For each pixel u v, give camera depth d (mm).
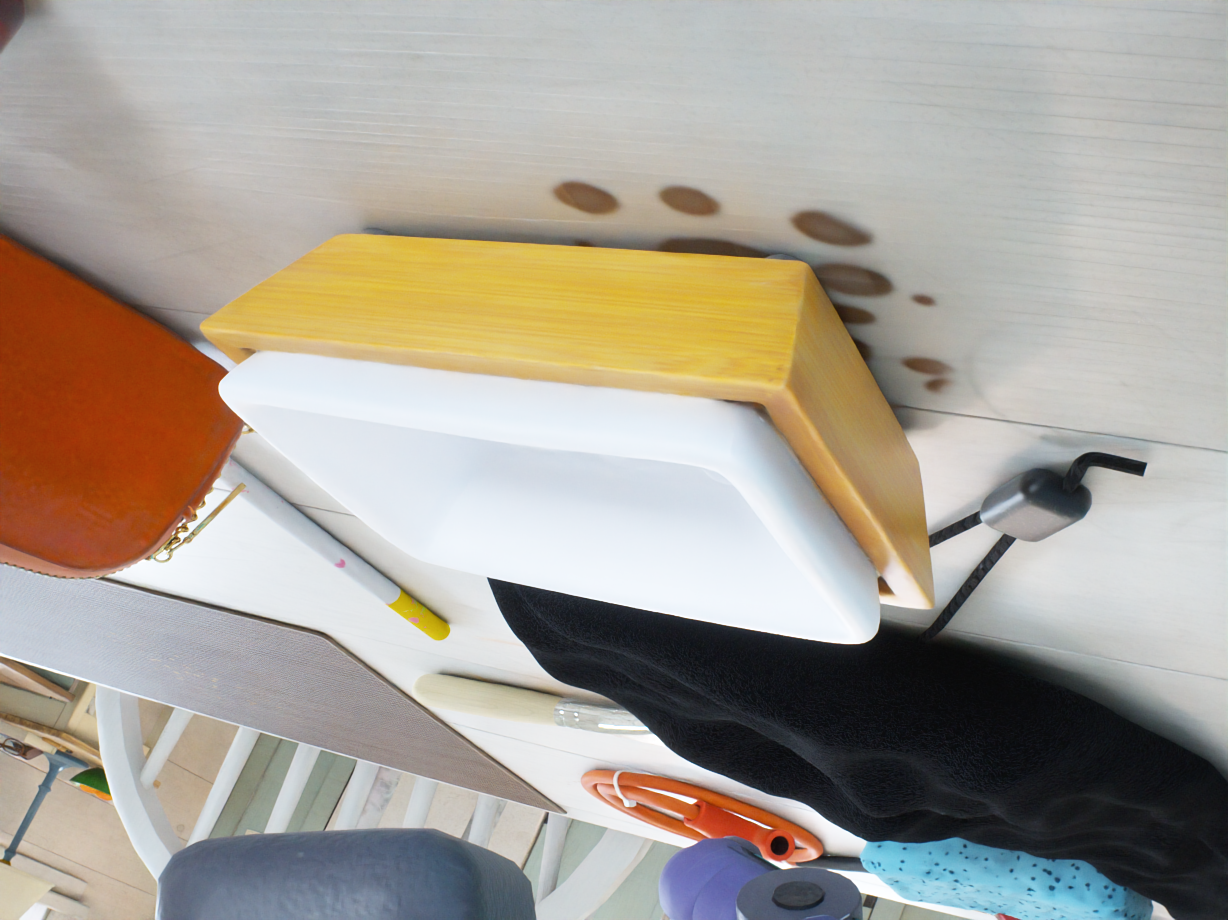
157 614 816
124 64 317
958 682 455
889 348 323
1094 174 249
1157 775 470
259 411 338
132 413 424
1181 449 320
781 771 539
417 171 320
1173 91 225
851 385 310
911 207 275
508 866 80
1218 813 497
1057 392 316
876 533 315
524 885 81
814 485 306
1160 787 473
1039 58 229
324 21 281
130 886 4655
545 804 954
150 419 427
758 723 507
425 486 378
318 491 537
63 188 382
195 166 349
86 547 414
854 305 312
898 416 349
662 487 362
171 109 328
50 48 320
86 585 811
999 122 246
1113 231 261
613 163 294
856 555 326
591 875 1121
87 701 3827
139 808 1281
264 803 4868
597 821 964
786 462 293
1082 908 630
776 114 263
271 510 550
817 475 299
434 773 984
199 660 897
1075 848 549
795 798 540
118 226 392
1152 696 456
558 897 1127
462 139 303
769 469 284
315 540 569
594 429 287
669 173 291
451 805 4651
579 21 257
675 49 256
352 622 694
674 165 288
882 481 320
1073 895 631
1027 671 471
